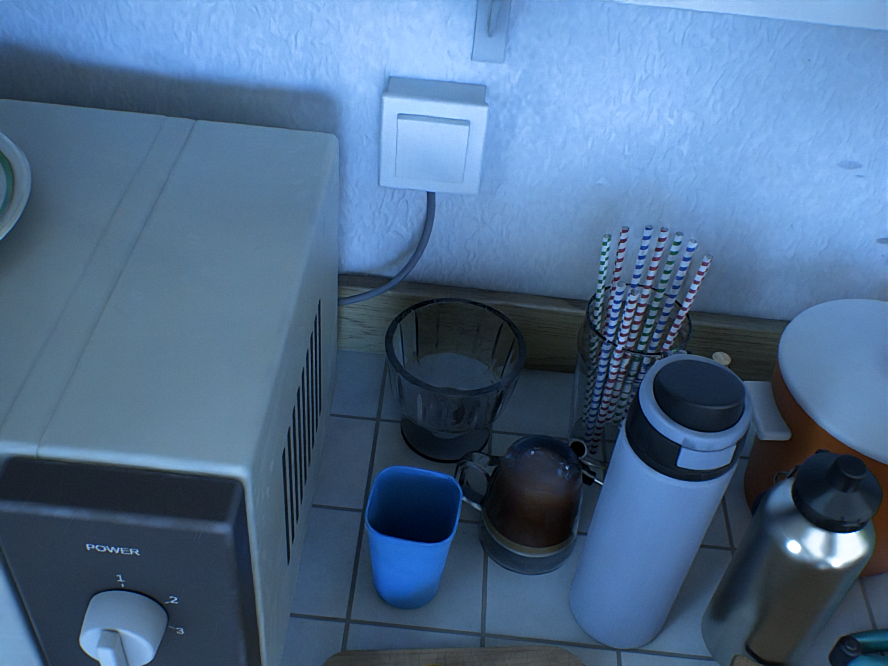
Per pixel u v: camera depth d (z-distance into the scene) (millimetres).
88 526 442
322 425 769
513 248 839
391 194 809
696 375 565
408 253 851
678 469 561
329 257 698
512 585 737
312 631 697
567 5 687
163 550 451
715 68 711
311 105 757
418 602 703
